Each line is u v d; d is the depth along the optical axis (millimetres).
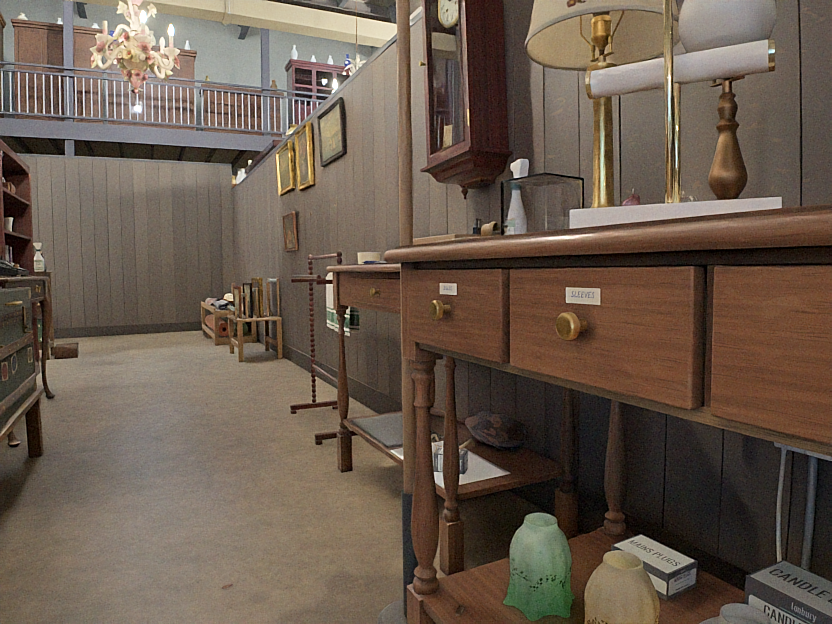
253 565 1413
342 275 2000
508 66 1792
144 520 1671
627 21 1089
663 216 588
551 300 610
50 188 6400
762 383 399
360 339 3137
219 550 1490
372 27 5141
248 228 6295
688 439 1241
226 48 13722
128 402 3232
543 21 943
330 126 3404
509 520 1659
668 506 1296
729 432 1149
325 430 2639
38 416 2250
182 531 1601
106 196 6675
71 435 2561
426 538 978
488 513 1710
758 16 747
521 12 1717
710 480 1192
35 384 2241
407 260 913
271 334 5359
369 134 2894
